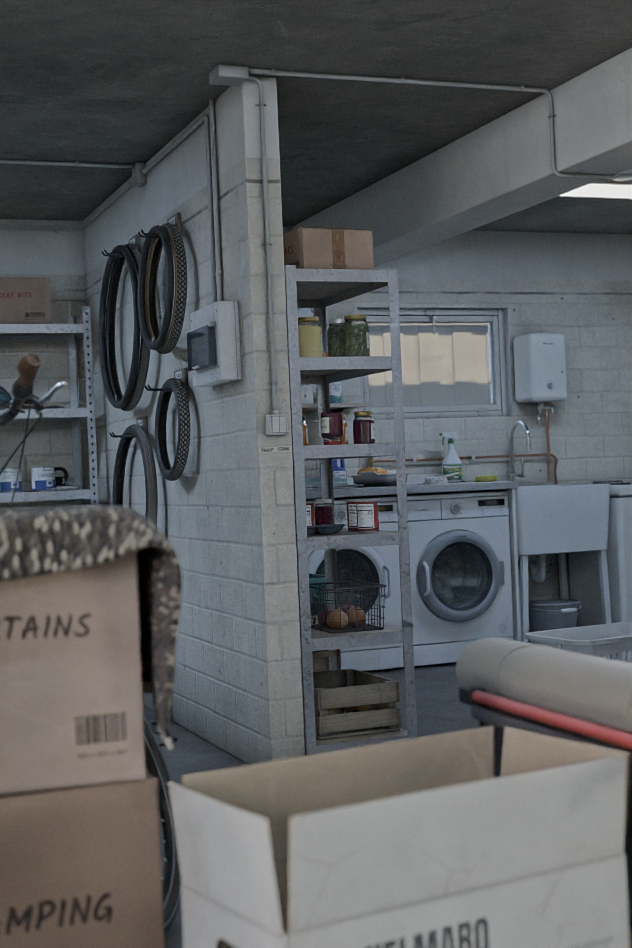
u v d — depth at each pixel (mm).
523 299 7762
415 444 7516
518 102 4996
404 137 5447
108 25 3964
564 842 2133
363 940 1949
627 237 8007
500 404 7758
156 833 2248
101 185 6087
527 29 4164
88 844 2204
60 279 6848
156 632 2245
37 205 6461
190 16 3917
